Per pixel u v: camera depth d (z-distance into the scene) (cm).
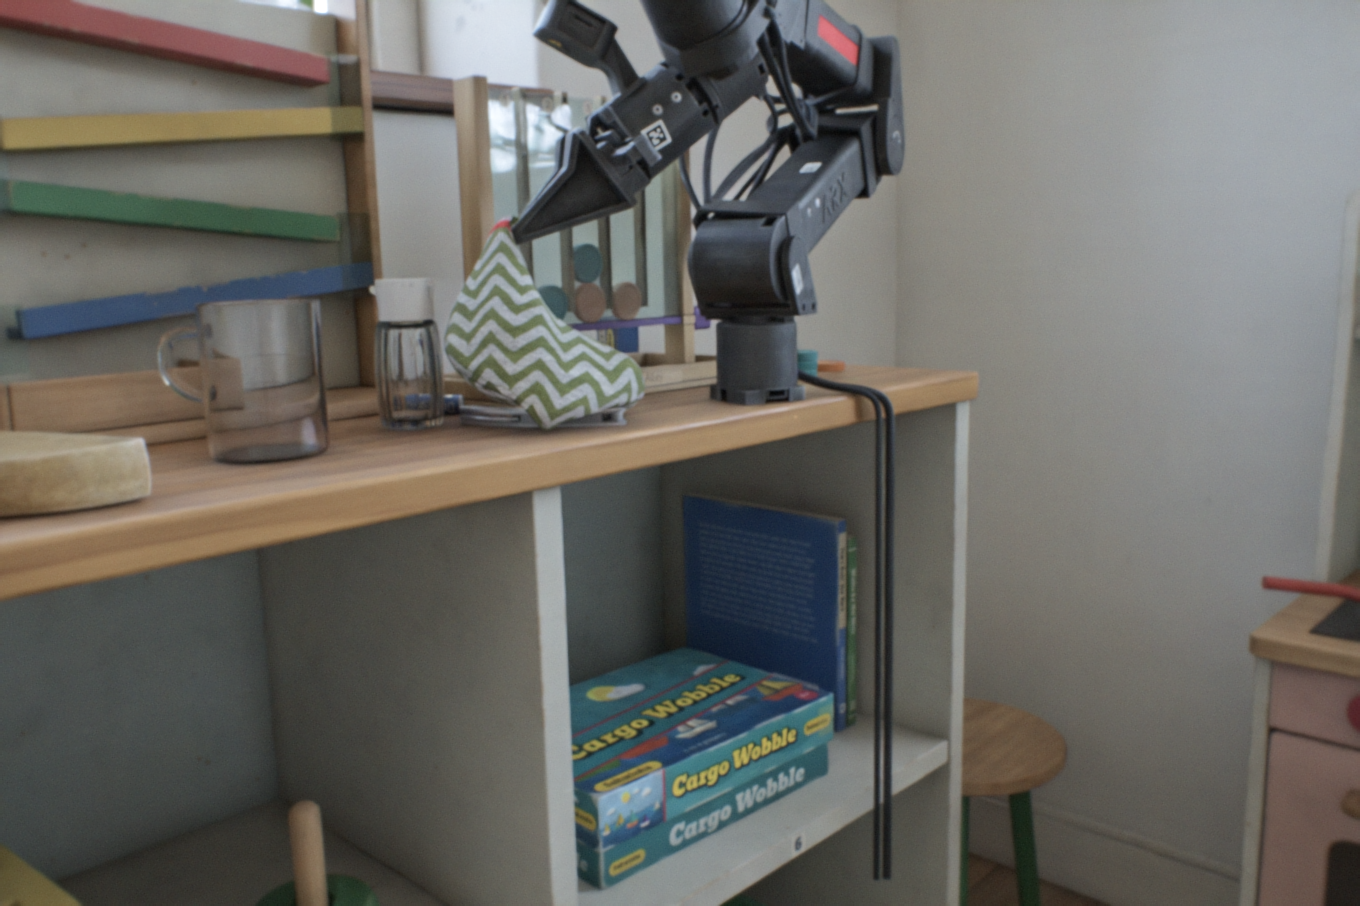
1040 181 148.3
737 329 83.3
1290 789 106.0
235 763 96.2
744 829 91.9
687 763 87.9
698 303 85.2
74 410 68.8
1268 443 133.2
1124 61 138.7
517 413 75.4
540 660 70.4
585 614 123.7
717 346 85.4
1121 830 151.8
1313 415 129.5
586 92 120.4
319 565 88.5
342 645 87.7
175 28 75.8
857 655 114.0
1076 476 150.3
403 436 72.7
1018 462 155.9
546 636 70.4
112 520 50.3
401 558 80.0
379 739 85.7
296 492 56.0
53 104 73.7
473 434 72.8
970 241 156.4
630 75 76.1
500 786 75.3
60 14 70.7
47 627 84.4
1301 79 125.6
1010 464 156.8
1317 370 128.5
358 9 85.6
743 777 92.7
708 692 101.2
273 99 84.4
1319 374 128.5
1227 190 132.6
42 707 84.6
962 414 103.2
